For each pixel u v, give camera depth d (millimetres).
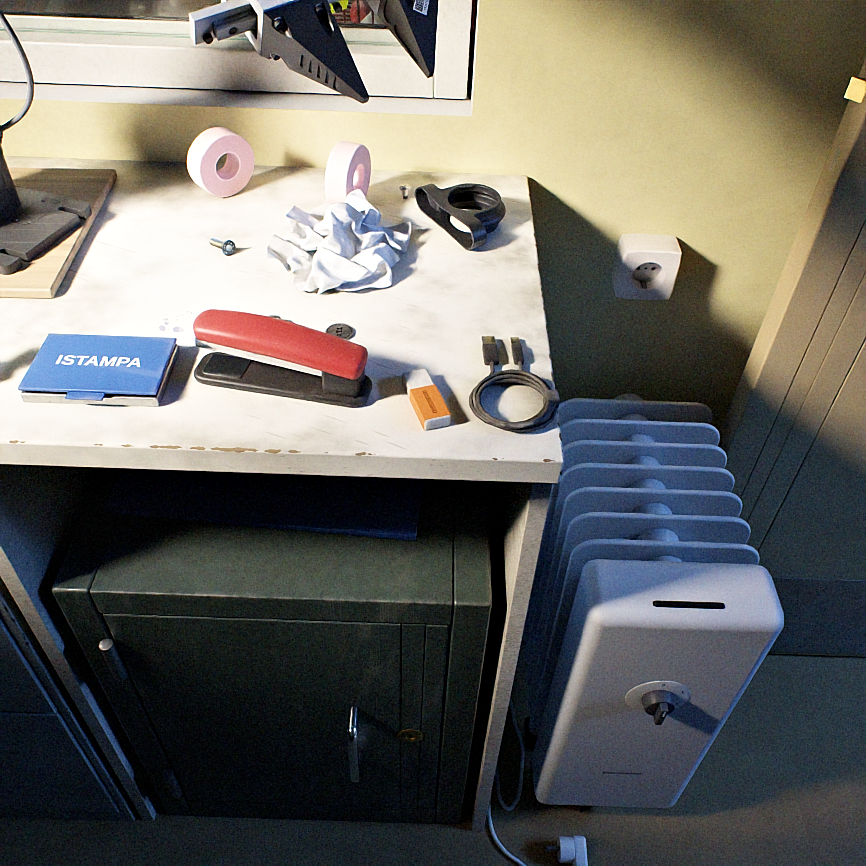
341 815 1236
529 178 968
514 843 1237
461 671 926
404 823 1253
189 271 798
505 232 868
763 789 1306
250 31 514
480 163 956
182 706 998
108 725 1044
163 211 877
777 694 1425
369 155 882
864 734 1378
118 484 920
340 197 854
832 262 897
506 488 900
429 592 839
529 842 1239
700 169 956
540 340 738
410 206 900
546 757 1112
